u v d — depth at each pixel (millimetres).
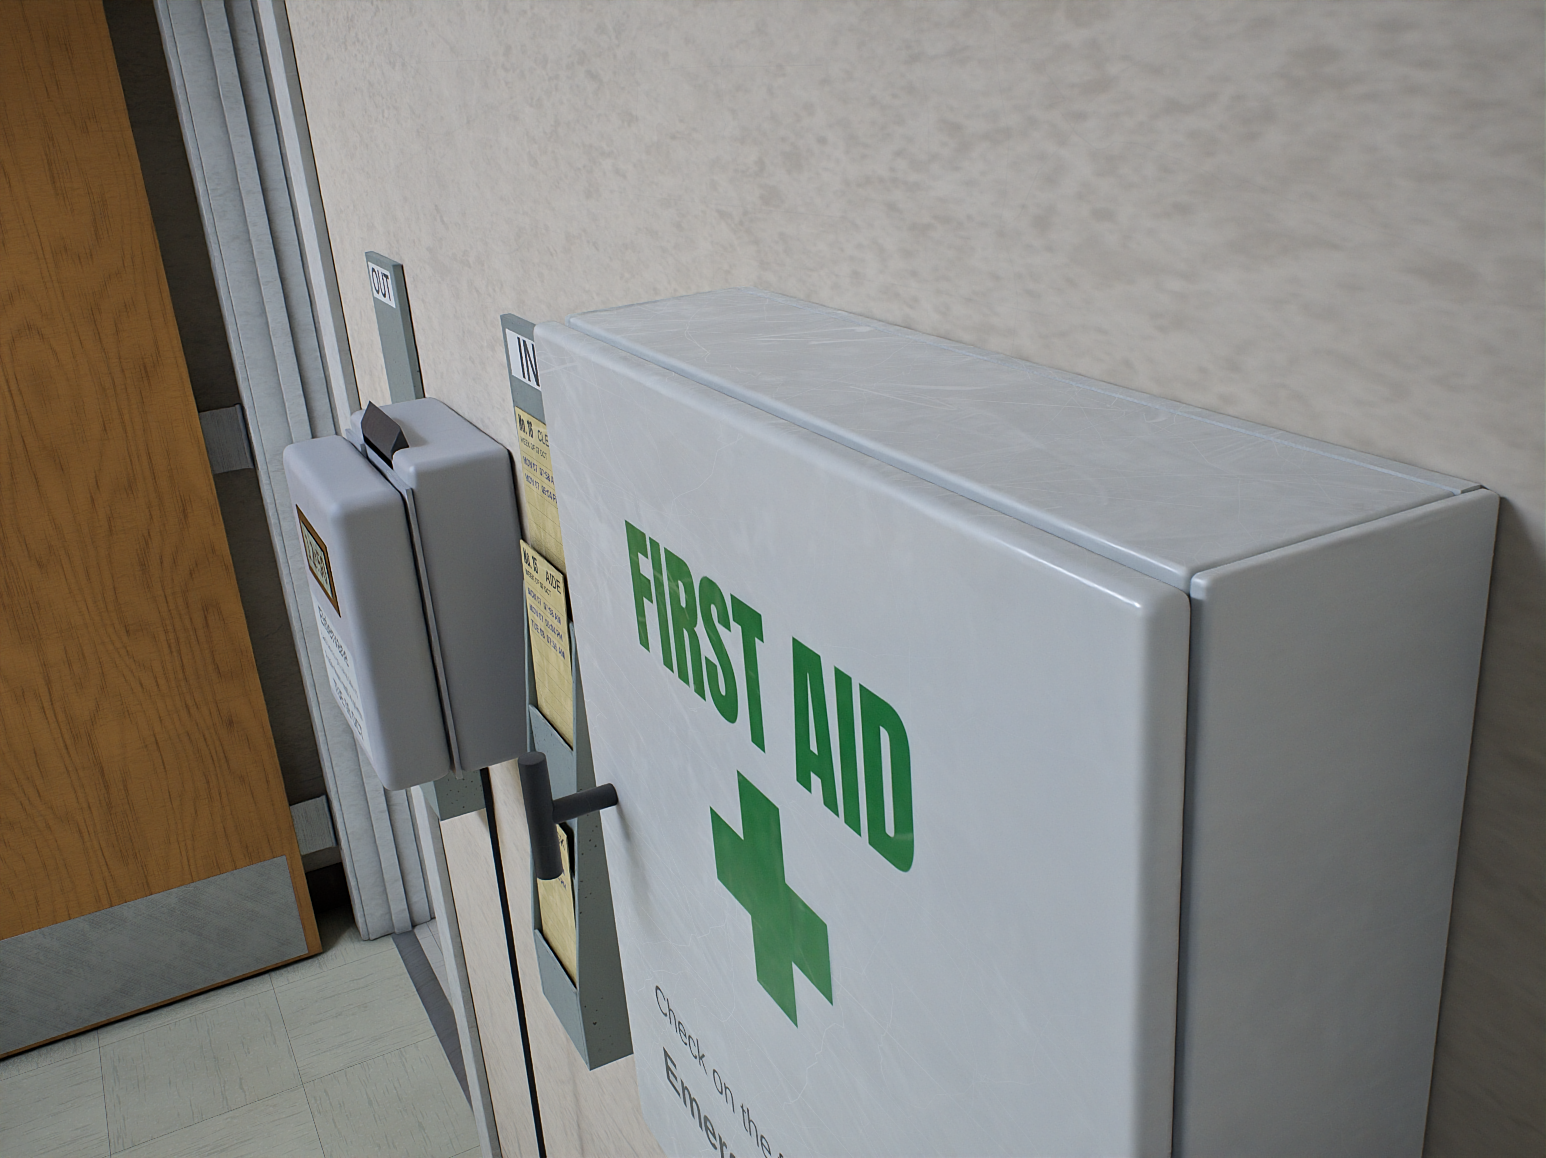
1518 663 304
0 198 2144
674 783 532
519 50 785
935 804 350
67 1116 2395
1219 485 313
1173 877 284
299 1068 2464
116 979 2586
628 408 481
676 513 463
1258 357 350
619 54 662
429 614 1001
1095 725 282
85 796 2464
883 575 347
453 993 1815
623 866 624
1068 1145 331
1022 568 292
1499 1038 333
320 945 2754
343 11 1141
